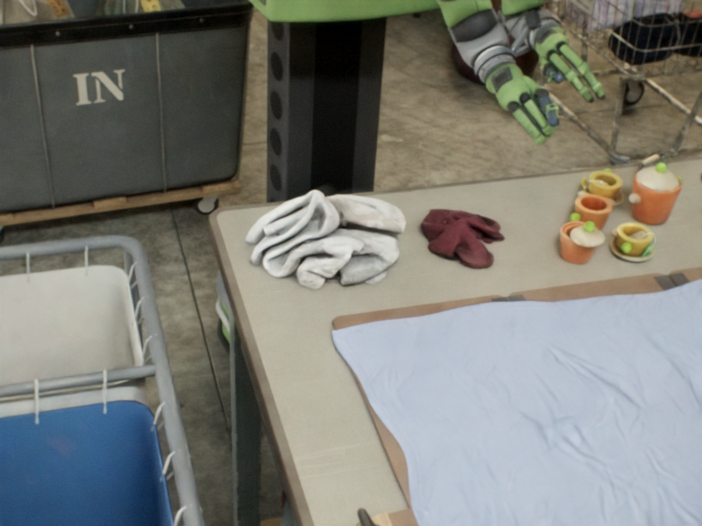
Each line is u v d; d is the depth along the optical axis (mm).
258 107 3742
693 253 1607
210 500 2289
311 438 1257
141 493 1481
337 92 2382
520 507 1175
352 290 1494
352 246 1463
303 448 1244
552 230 1640
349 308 1460
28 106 2699
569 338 1415
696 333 1436
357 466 1225
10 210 2885
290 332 1413
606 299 1487
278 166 2482
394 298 1483
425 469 1213
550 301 1480
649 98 3940
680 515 1176
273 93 2402
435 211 1643
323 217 1516
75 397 1399
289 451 1240
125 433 1409
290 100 2339
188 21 2691
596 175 1710
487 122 3730
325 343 1398
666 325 1447
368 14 1958
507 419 1286
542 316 1448
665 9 3438
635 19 3174
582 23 3396
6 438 1362
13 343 1650
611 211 1692
